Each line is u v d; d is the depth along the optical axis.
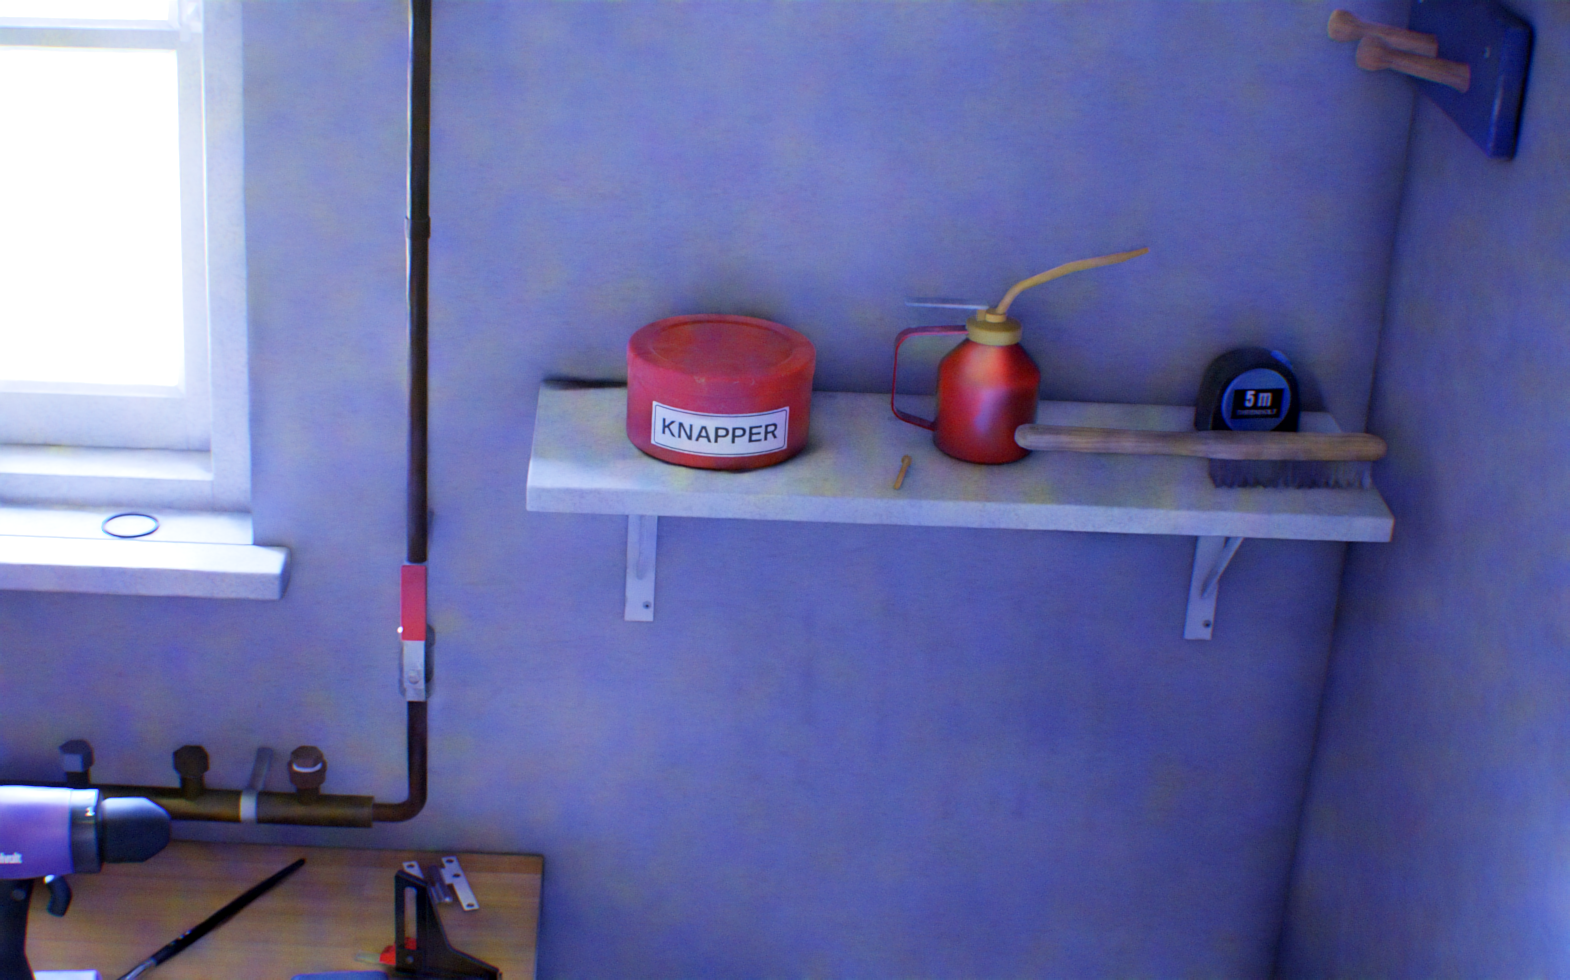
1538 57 1.593
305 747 1.972
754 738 2.066
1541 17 1.588
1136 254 1.799
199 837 2.092
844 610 2.021
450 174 1.869
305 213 1.878
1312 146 1.876
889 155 1.872
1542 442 1.570
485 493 1.973
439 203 1.878
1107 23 1.835
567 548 1.994
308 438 1.951
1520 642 1.596
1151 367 1.944
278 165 1.862
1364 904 1.913
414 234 1.789
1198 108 1.862
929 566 2.008
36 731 2.048
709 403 1.771
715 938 2.144
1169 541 2.004
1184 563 2.013
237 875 2.047
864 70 1.845
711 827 2.099
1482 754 1.659
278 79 1.836
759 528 1.991
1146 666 2.049
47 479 2.024
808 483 1.781
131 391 2.056
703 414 1.774
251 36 1.822
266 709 2.045
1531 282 1.599
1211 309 1.926
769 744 2.069
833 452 1.834
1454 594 1.734
